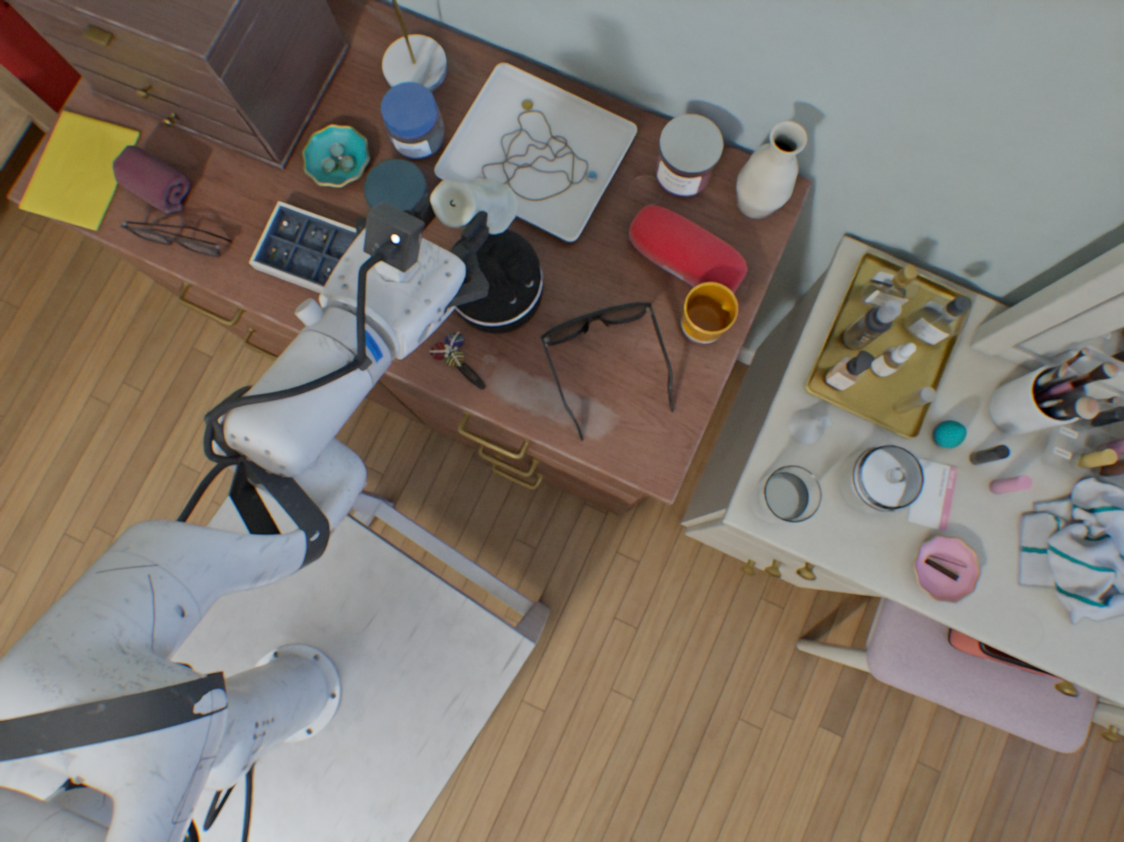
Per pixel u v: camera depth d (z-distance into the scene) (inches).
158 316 75.75
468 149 41.71
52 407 74.23
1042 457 42.66
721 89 38.58
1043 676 52.23
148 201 40.18
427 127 39.42
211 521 42.67
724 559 71.24
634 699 69.17
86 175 41.65
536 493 72.44
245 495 26.80
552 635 70.18
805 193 41.29
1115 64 27.28
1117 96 28.50
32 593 71.14
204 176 41.74
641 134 41.96
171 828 18.72
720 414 73.61
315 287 39.67
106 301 76.07
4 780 24.86
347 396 25.07
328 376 24.19
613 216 41.14
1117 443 40.85
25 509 72.52
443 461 73.05
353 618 41.71
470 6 41.19
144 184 39.47
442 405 47.77
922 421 42.36
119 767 17.85
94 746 17.88
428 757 40.43
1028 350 42.12
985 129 33.13
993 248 40.76
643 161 41.68
